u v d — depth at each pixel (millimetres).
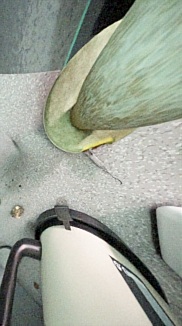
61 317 102
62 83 102
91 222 152
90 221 154
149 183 135
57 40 811
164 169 128
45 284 128
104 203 156
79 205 171
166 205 136
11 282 122
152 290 119
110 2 506
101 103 56
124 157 135
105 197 154
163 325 98
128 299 101
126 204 147
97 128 73
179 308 161
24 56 909
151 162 129
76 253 124
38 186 193
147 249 154
